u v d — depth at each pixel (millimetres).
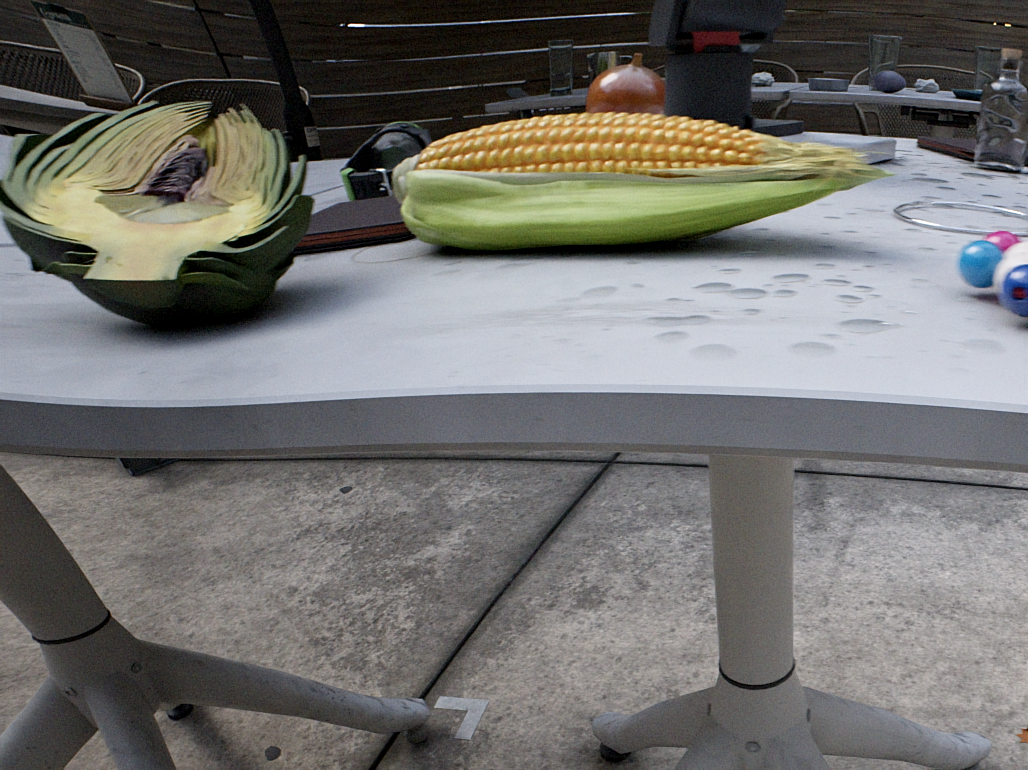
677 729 865
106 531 1421
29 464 1624
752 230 368
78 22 1982
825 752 848
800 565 1506
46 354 222
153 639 1173
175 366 221
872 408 216
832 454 224
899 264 331
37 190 233
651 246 339
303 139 2005
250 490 1593
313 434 209
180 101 2514
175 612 1235
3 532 597
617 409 213
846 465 1826
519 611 1334
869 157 586
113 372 214
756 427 218
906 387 221
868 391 216
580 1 2666
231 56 2677
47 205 232
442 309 264
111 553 1360
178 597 1270
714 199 311
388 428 210
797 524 1615
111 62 2024
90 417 198
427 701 1147
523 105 1701
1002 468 229
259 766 999
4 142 675
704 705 799
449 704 1147
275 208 250
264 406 202
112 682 691
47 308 263
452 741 1093
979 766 1142
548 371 216
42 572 626
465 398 208
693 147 307
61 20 1979
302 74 2709
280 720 1073
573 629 1311
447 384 208
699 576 1454
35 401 195
